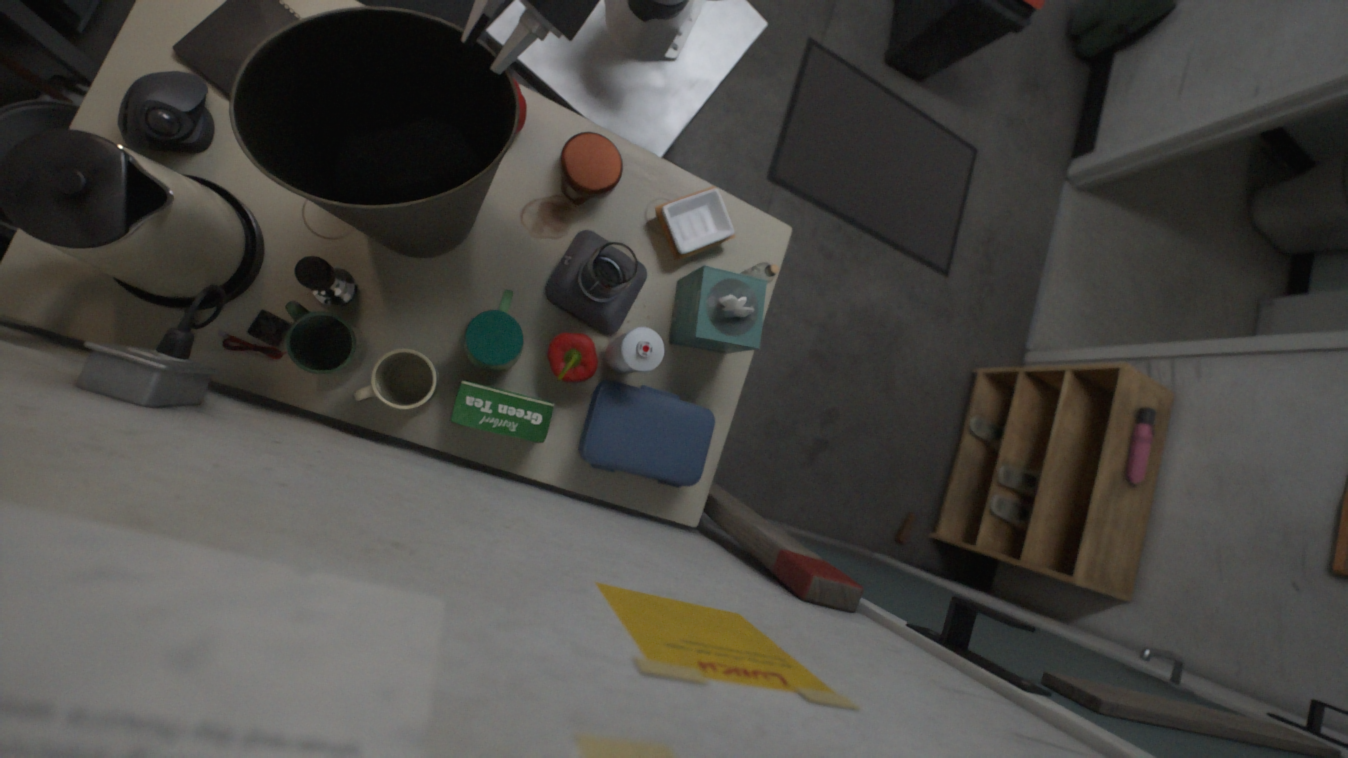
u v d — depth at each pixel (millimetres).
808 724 300
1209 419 1609
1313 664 1246
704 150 1757
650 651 331
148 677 162
